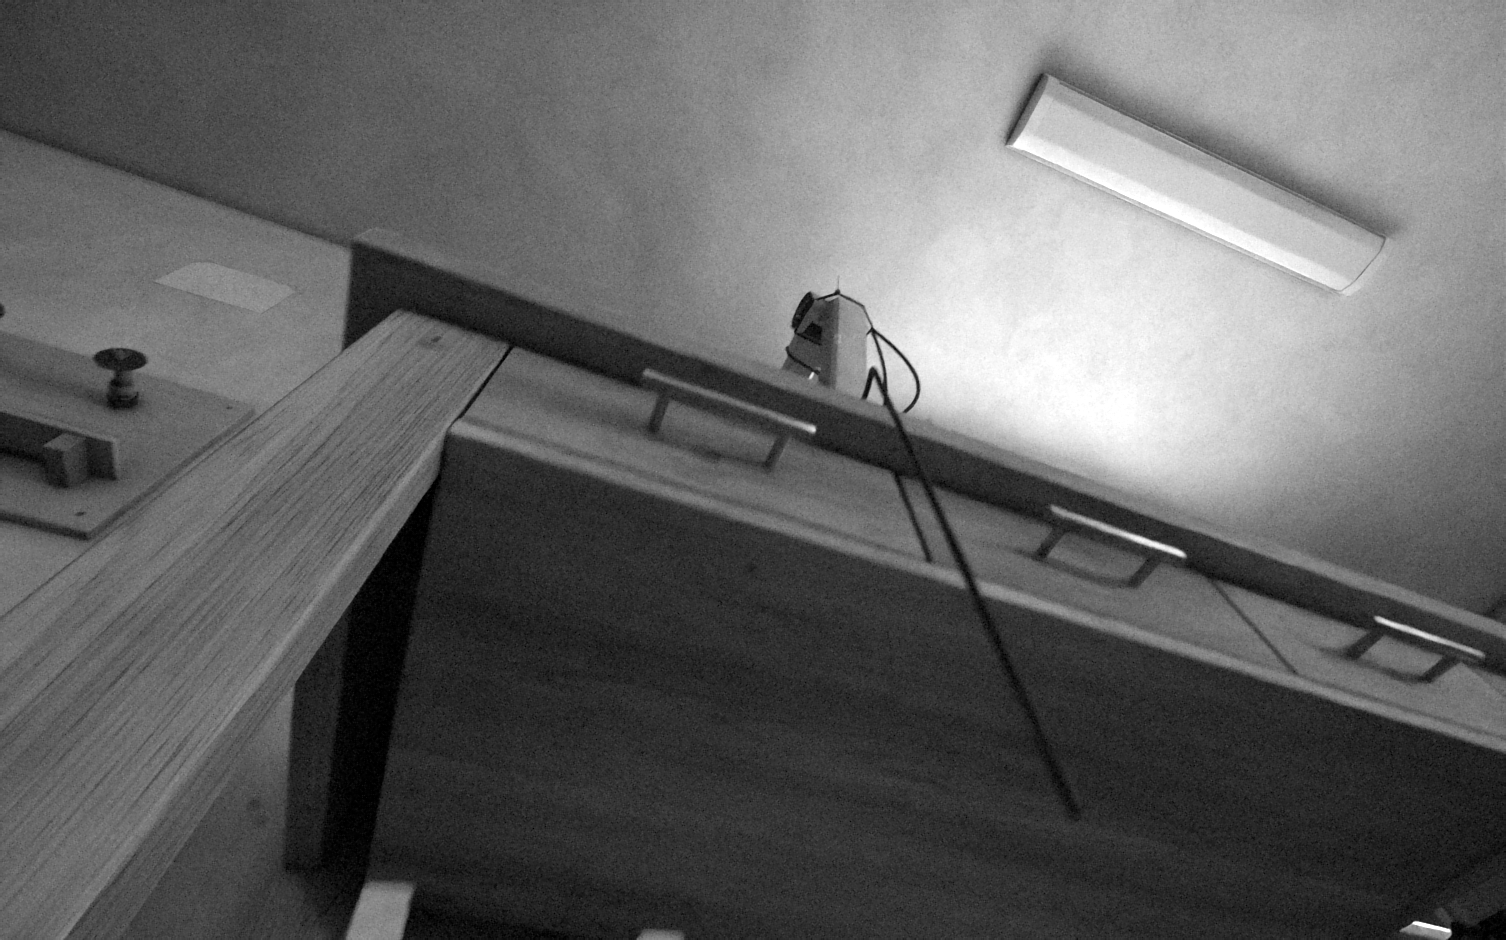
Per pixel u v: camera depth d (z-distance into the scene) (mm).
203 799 235
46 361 1203
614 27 1770
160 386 1255
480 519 453
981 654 521
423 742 572
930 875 683
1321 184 1976
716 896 702
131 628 250
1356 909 721
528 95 1850
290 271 1816
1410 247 2071
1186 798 618
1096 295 2144
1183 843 655
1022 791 611
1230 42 1793
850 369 838
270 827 766
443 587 484
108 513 999
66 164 1854
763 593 488
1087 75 1831
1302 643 618
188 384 1313
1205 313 2175
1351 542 2657
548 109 1868
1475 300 2157
